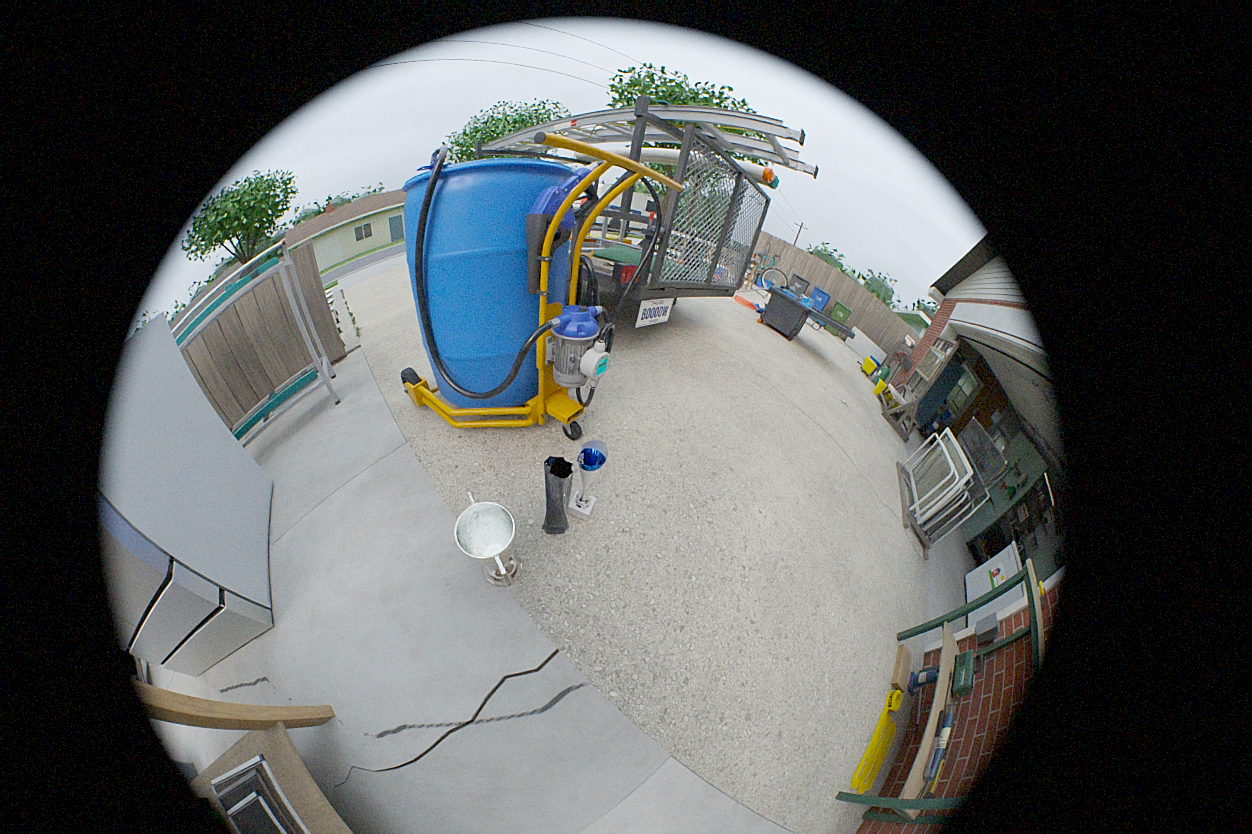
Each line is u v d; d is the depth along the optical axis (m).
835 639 0.684
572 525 0.839
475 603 0.683
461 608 0.670
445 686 0.553
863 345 4.056
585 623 0.691
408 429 0.982
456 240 0.418
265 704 0.322
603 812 0.407
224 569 0.329
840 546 0.908
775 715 0.554
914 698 0.456
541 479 0.915
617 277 0.924
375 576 0.670
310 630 0.530
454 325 0.625
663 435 1.095
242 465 0.527
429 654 0.590
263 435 0.896
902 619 0.713
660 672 0.634
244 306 0.429
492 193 0.336
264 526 0.615
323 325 0.996
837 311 3.839
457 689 0.555
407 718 0.483
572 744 0.516
